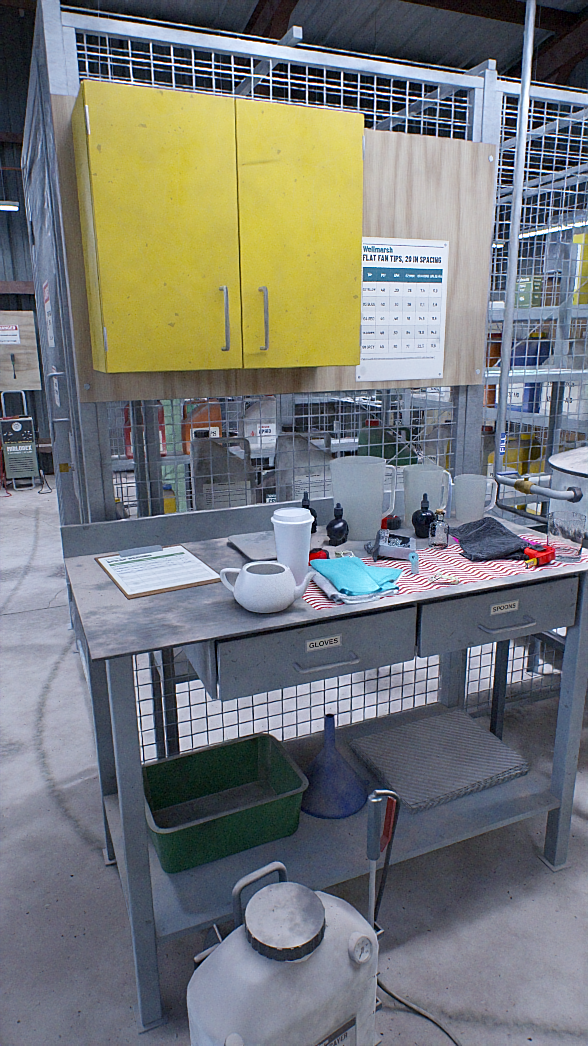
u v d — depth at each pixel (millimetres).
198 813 1771
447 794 1793
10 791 2212
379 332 1933
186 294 1471
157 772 1761
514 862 1886
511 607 1563
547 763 2319
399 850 1638
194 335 1499
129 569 1594
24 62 6367
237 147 1439
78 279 1600
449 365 2052
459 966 1578
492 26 7222
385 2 6688
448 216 1930
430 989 1523
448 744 2007
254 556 1632
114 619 1320
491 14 6674
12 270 6728
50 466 7319
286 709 2678
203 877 1564
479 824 1721
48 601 3822
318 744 2069
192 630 1266
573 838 1973
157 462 1813
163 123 1372
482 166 1933
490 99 1910
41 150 2051
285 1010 1088
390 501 1862
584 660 1700
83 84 1304
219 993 1096
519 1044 1402
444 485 1956
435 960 1594
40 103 1741
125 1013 1478
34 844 1978
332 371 1908
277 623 1292
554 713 2625
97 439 1722
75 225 1570
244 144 1442
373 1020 1256
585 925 1682
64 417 2451
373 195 1829
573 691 1715
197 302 1484
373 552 1611
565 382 2811
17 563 4483
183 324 1484
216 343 1522
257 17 6441
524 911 1726
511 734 2490
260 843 1654
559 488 2008
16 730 2559
